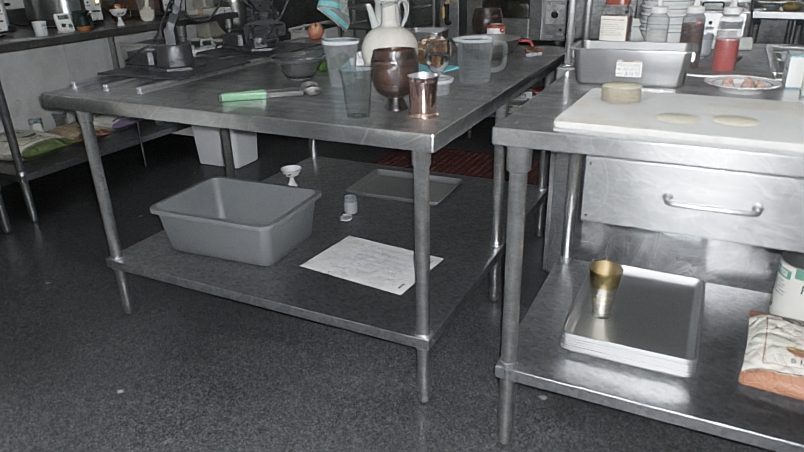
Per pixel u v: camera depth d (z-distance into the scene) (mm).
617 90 1468
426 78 1562
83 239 3088
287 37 5849
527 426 1803
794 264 1741
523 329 1793
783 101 1459
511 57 2478
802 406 1467
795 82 1629
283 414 1876
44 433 1827
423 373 1855
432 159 4084
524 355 1678
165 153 4407
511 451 1715
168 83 2085
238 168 4055
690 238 2042
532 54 2466
